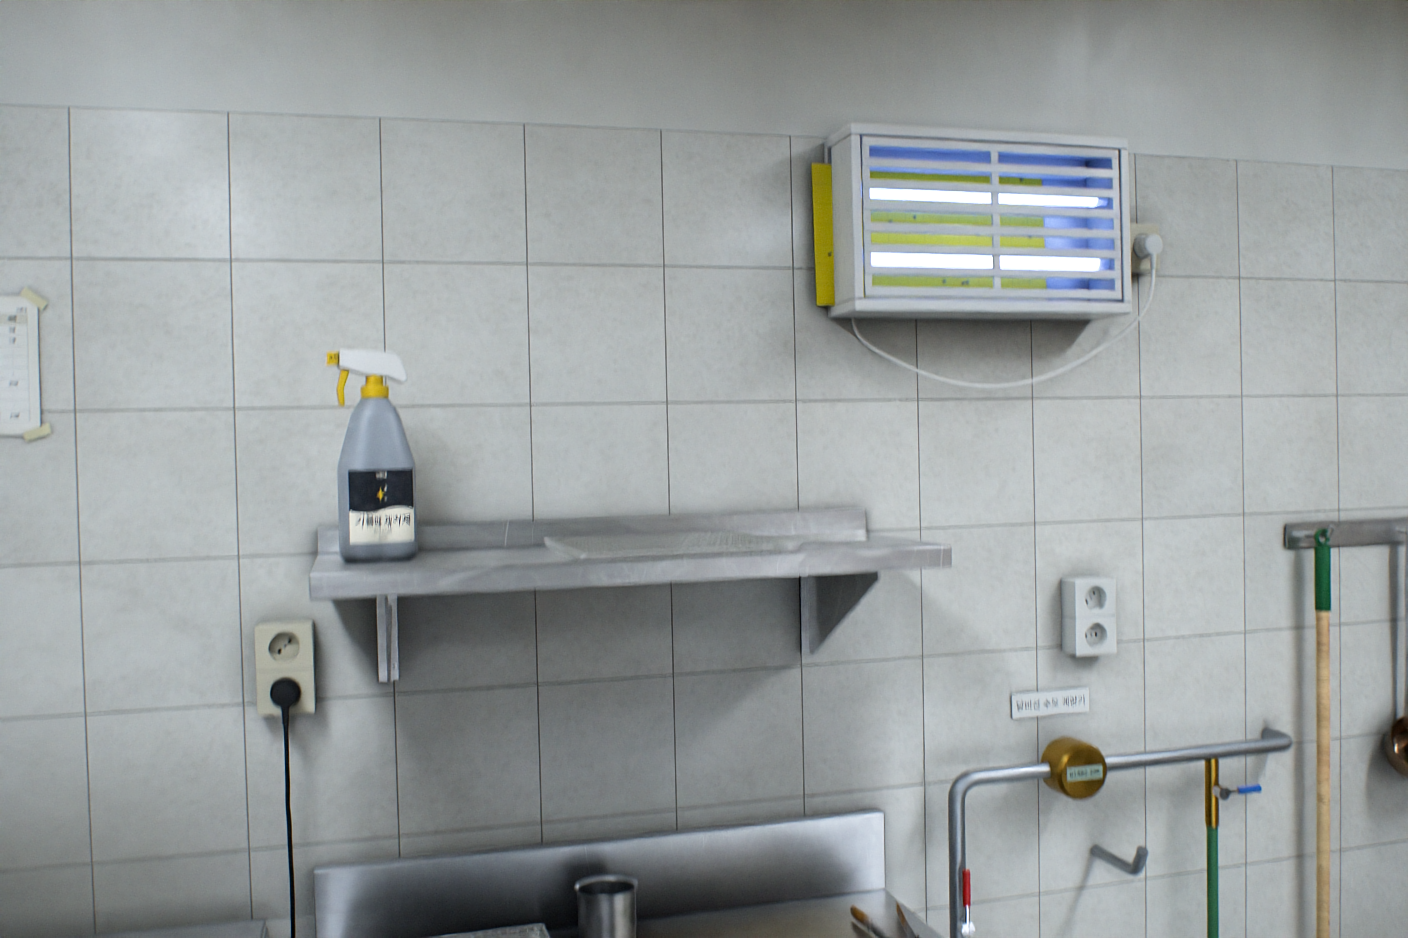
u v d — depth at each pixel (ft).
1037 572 6.545
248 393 5.502
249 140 5.492
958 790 6.170
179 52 5.409
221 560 5.479
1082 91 6.592
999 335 6.473
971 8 6.415
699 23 6.032
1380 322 7.125
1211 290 6.815
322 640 5.596
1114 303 6.243
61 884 5.313
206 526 5.461
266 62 5.506
